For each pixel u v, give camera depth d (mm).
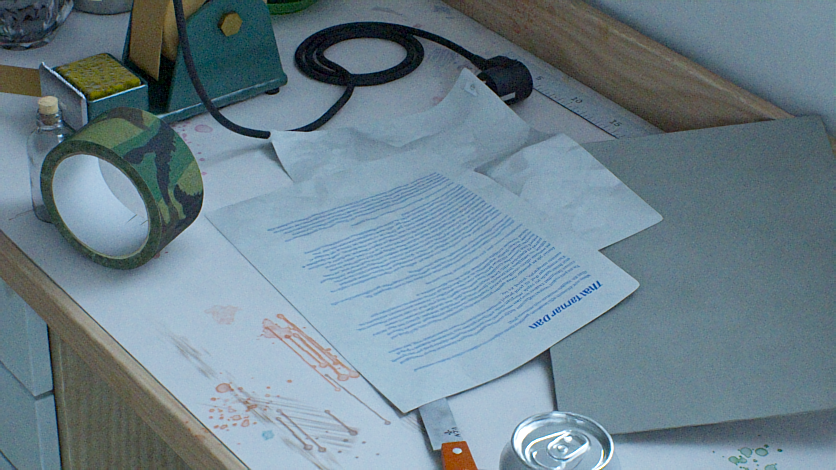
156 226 1327
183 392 1250
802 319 1276
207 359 1282
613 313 1305
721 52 1530
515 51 1691
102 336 1301
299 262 1386
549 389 1266
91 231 1383
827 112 1455
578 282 1329
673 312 1298
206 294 1348
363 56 1673
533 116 1589
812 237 1340
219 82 1561
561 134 1475
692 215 1376
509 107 1601
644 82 1572
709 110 1517
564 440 980
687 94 1533
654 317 1296
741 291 1306
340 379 1268
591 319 1299
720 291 1308
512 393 1261
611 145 1453
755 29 1489
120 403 1517
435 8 1761
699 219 1371
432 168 1500
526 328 1306
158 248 1340
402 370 1275
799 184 1388
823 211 1361
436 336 1311
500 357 1287
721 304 1298
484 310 1332
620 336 1286
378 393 1256
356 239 1413
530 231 1384
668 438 1225
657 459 1207
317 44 1679
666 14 1569
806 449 1220
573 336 1292
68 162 1362
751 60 1504
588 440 983
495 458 1202
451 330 1317
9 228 1414
